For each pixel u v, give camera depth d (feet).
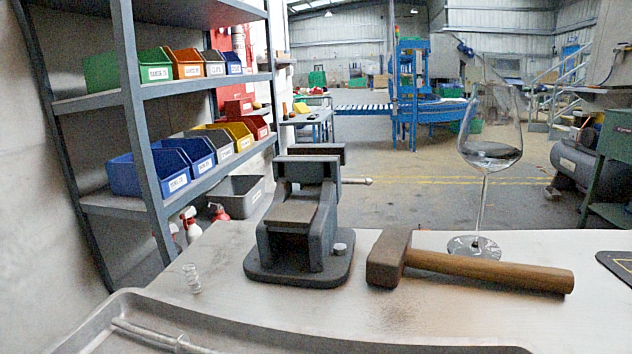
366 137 17.291
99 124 2.992
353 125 21.227
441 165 11.703
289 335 0.872
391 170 11.520
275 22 8.475
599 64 7.222
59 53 2.418
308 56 70.807
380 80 55.320
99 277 2.938
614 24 6.672
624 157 4.792
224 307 1.106
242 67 4.363
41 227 2.304
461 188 9.339
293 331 0.868
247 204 4.686
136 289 1.052
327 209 1.324
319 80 63.006
